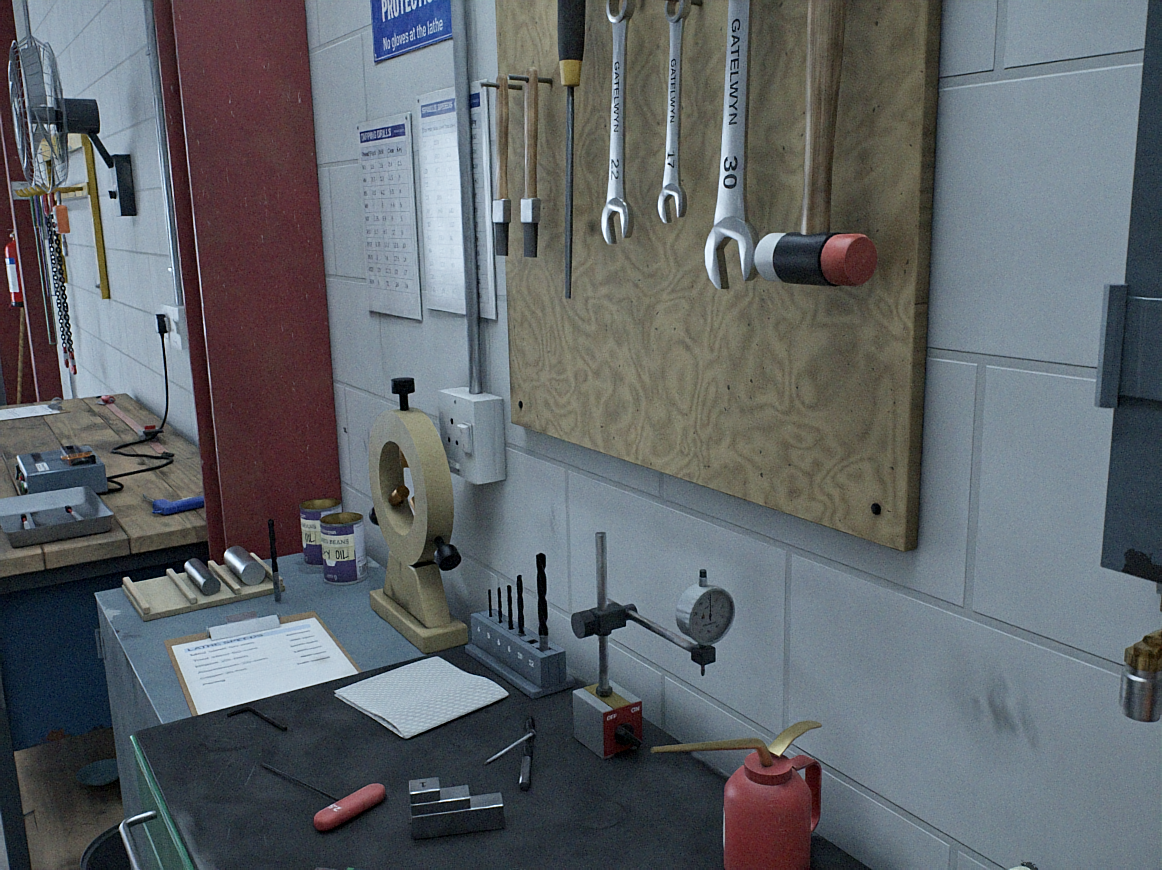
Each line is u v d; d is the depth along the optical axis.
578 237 1.192
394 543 1.587
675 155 0.970
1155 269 0.414
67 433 3.306
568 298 1.148
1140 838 0.723
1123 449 0.435
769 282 0.937
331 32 1.799
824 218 0.818
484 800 0.991
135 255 3.622
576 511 1.313
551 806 1.023
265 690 1.392
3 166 6.864
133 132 3.367
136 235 3.558
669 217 0.992
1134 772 0.721
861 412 0.864
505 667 1.312
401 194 1.629
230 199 1.874
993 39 0.737
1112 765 0.734
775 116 0.903
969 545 0.812
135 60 3.194
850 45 0.823
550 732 1.167
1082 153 0.693
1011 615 0.788
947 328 0.803
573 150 1.122
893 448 0.841
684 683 1.163
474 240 1.432
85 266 4.685
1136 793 0.721
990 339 0.772
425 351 1.642
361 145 1.741
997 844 0.828
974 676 0.825
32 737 2.243
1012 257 0.748
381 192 1.696
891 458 0.844
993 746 0.818
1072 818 0.767
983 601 0.808
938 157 0.789
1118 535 0.442
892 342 0.827
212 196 1.857
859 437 0.870
